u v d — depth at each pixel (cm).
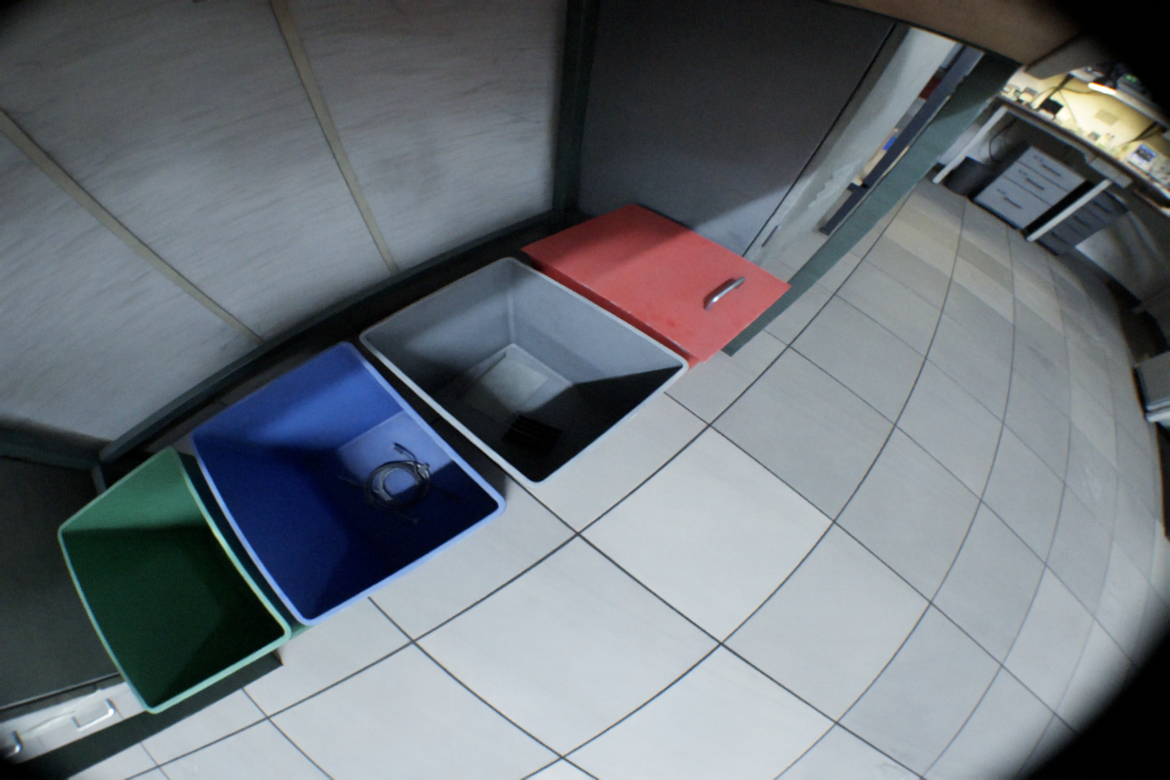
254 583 26.6
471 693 39.4
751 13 25.5
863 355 72.8
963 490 53.9
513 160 60.6
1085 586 35.9
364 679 39.7
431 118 43.5
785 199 45.8
